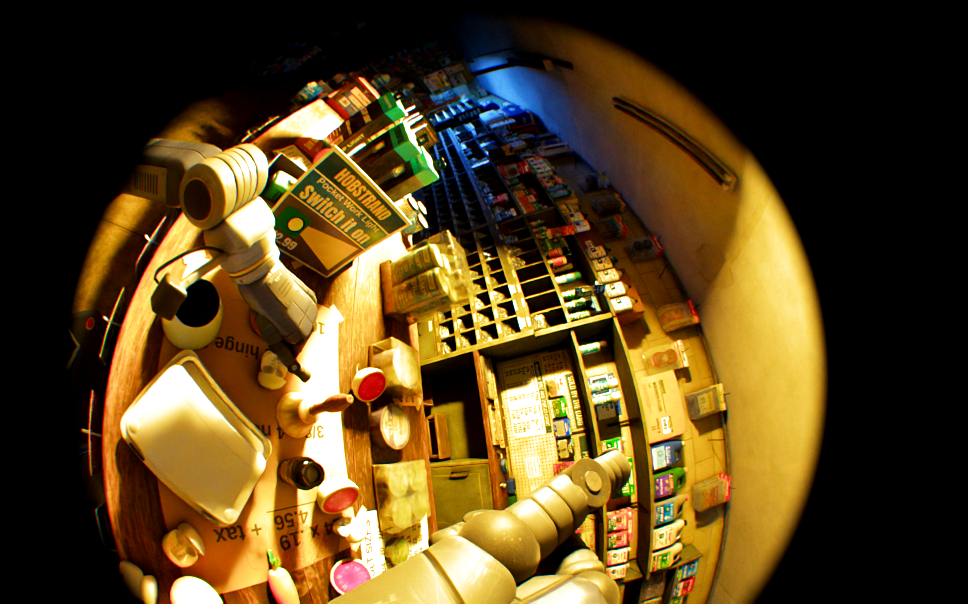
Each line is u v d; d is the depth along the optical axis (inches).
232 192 3.69
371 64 50.09
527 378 71.19
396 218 14.84
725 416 37.77
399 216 14.70
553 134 80.26
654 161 31.27
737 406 31.72
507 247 69.59
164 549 3.50
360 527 14.17
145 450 3.94
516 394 71.81
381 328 26.25
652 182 38.89
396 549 18.49
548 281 64.58
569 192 63.24
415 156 17.53
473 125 106.08
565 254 65.16
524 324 60.44
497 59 52.76
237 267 5.84
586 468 2.44
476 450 74.34
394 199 22.48
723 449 36.82
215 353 9.83
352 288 22.84
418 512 21.65
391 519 18.33
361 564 13.52
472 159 89.12
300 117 14.69
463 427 77.96
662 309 52.04
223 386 10.11
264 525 10.02
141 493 3.78
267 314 7.81
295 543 11.38
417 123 38.23
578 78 26.78
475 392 78.54
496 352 68.99
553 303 66.83
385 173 19.02
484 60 65.14
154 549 3.07
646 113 17.40
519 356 74.42
